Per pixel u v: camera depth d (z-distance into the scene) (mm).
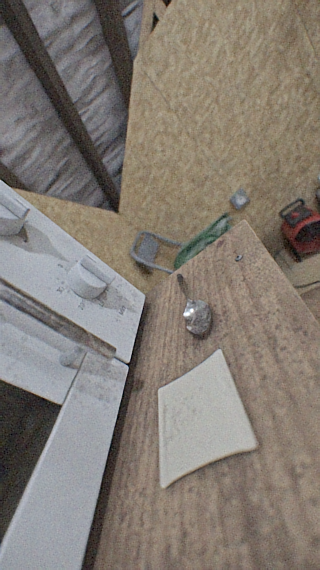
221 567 83
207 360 152
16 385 134
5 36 685
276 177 1185
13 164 887
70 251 235
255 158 1138
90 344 141
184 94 1002
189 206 1321
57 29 774
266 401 111
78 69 895
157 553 102
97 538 131
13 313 155
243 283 185
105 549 122
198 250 1077
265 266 179
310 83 944
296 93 969
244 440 103
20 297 122
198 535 95
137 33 1013
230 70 940
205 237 1104
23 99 804
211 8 836
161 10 857
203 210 1329
